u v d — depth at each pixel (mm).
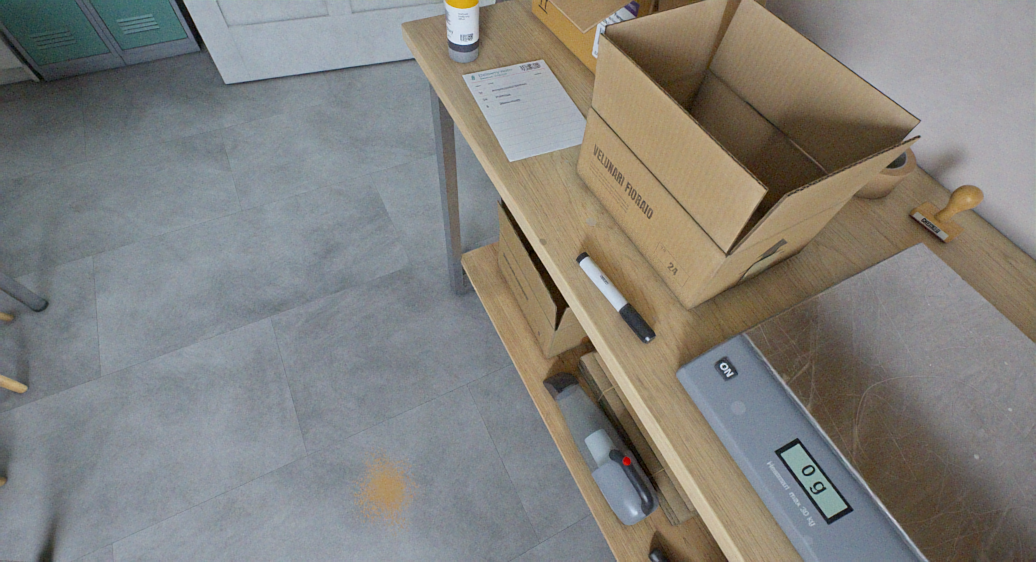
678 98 683
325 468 1289
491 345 1510
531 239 655
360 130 1982
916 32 705
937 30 682
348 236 1696
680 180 507
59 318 1465
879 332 521
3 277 1346
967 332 529
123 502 1216
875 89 496
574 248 630
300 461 1294
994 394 491
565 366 1273
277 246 1654
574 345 1285
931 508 428
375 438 1338
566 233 642
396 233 1716
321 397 1389
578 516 1267
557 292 1388
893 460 448
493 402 1414
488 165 708
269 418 1348
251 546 1184
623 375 542
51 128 1877
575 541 1235
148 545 1171
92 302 1500
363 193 1804
